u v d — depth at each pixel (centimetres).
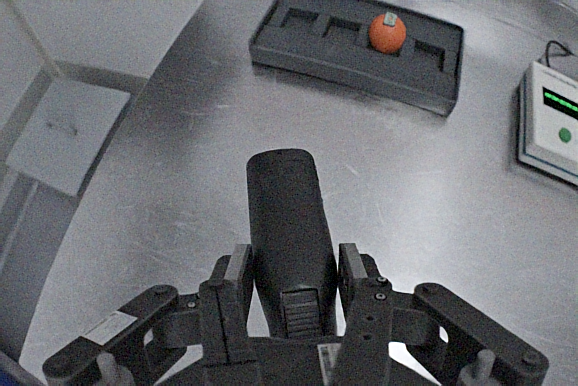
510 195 40.1
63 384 8.0
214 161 42.6
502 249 37.9
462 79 46.2
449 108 42.3
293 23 49.6
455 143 42.7
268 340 10.7
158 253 38.9
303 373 9.1
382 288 13.0
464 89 45.6
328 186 41.1
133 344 10.6
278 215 18.3
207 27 50.5
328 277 16.5
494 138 42.9
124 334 10.3
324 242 17.6
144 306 11.9
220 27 50.4
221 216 40.3
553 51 48.7
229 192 41.2
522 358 8.6
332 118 44.2
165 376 34.3
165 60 48.5
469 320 10.7
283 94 45.6
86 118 100.8
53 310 36.6
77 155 96.4
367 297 12.5
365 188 40.9
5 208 128.7
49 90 106.0
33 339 35.3
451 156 42.1
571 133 37.4
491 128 43.4
